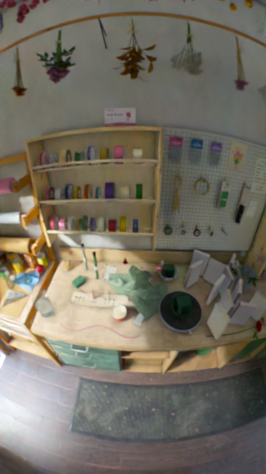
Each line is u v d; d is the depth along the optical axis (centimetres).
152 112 83.2
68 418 103.8
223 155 86.9
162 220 116.2
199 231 112.5
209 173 94.5
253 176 89.5
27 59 64.8
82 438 89.5
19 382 124.4
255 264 111.7
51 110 85.5
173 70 67.6
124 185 98.1
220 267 107.6
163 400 117.7
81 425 99.5
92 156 89.1
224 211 106.5
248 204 100.6
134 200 93.6
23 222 101.3
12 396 110.1
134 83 74.8
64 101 82.4
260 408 83.0
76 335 91.5
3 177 111.8
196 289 115.2
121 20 52.1
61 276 130.1
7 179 89.4
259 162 83.5
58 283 124.2
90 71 72.0
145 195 109.8
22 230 138.3
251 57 49.7
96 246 138.8
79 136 92.8
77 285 119.1
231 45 49.5
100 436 92.1
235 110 72.9
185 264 136.5
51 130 92.6
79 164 91.3
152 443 85.4
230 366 131.7
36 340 109.4
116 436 92.5
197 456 67.0
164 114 82.9
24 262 143.0
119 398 122.3
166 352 115.6
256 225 108.0
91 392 126.6
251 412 84.0
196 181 96.0
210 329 88.4
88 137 92.9
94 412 110.7
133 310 105.4
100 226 108.7
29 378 130.4
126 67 58.2
